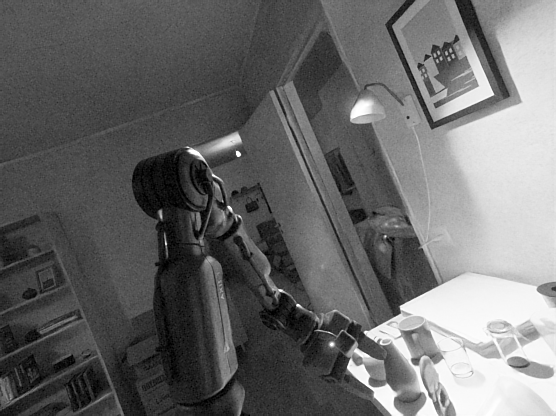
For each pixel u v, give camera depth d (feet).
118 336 10.463
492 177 3.617
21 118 8.213
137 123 11.057
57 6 5.482
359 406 6.845
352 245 8.442
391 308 9.422
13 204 10.243
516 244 3.693
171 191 1.161
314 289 10.708
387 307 8.565
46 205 10.389
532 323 3.110
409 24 3.744
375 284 8.556
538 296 3.339
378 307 8.435
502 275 4.054
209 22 7.450
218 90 11.509
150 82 8.987
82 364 9.330
